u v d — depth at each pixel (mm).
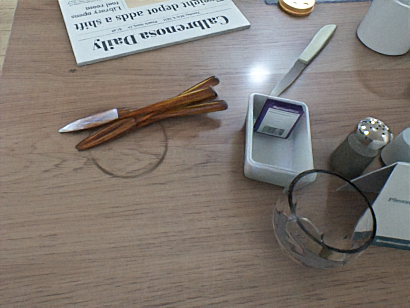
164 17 634
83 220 410
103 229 404
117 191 433
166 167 454
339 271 377
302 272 376
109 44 589
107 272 375
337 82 547
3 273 374
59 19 640
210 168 453
